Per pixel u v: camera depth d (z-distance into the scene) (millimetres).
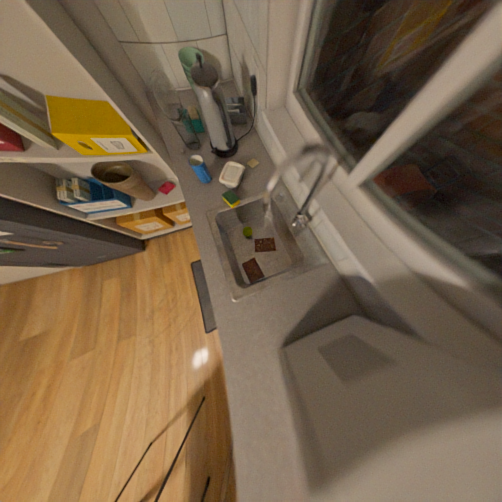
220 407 1090
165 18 770
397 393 230
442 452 194
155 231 1476
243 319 467
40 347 1269
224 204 641
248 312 474
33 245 1013
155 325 1272
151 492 1021
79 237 1091
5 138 775
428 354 274
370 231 426
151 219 1301
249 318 468
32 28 741
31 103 864
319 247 554
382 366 268
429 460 191
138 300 1348
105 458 1070
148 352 1210
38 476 1080
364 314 472
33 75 809
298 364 335
